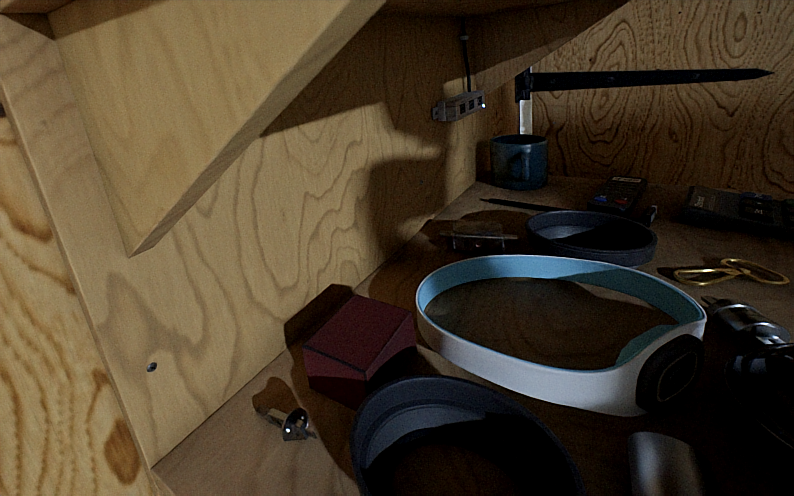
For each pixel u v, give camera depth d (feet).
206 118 0.456
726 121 2.353
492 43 2.078
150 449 0.828
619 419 0.812
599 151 2.882
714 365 0.909
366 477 0.696
